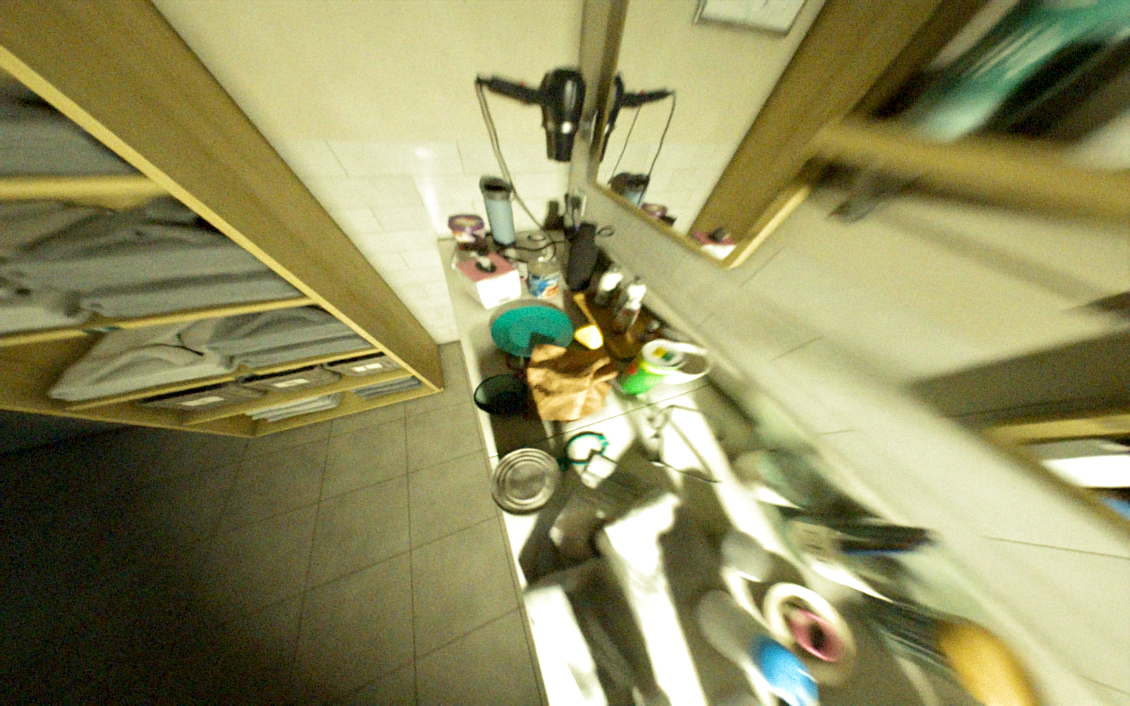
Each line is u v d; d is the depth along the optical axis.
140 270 0.447
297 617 0.771
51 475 0.973
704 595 0.326
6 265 0.395
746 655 0.251
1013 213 0.211
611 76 0.560
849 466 0.387
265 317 0.683
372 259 0.930
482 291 0.618
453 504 0.992
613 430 0.476
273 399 0.914
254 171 0.510
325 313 0.713
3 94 0.340
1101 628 0.238
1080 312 0.200
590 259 0.659
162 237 0.468
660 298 0.654
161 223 0.475
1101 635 0.239
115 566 0.820
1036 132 0.193
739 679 0.285
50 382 0.626
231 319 0.686
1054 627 0.262
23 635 0.717
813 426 0.415
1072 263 0.197
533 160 0.812
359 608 0.792
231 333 0.642
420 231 0.896
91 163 0.325
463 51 0.569
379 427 1.178
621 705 0.269
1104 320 0.193
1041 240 0.204
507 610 0.809
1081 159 0.143
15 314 0.444
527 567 0.338
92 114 0.285
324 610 0.784
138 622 0.745
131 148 0.312
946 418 0.282
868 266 0.297
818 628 0.314
